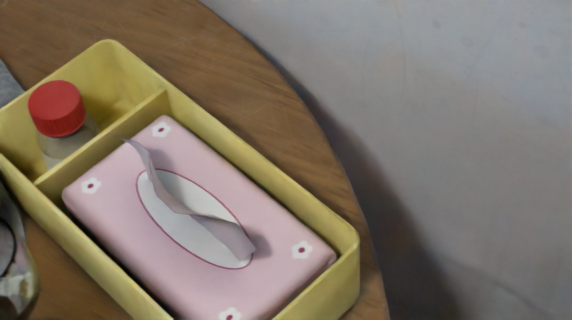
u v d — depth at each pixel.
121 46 0.718
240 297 0.595
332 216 0.617
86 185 0.654
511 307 1.001
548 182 0.820
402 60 0.808
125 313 0.668
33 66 0.815
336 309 0.635
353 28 0.812
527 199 0.853
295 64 0.895
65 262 0.696
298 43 0.869
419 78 0.813
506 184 0.854
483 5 0.712
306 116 0.764
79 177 0.663
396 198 0.969
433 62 0.789
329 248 0.615
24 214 0.724
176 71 0.801
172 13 0.843
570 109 0.742
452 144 0.854
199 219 0.623
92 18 0.846
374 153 0.932
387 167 0.937
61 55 0.821
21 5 0.862
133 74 0.732
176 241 0.622
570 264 0.889
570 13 0.673
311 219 0.646
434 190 0.922
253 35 0.898
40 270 0.693
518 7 0.695
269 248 0.615
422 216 0.967
